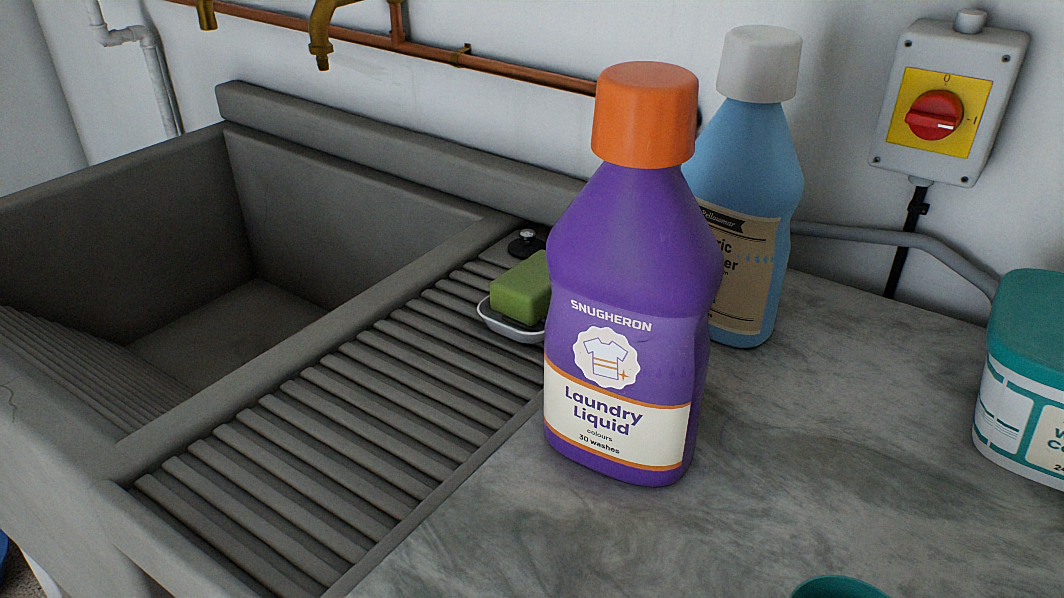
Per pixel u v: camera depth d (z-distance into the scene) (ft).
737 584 1.604
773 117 1.958
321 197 3.863
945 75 2.030
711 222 2.137
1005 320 1.817
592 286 1.579
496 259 3.051
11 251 3.426
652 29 2.678
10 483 2.584
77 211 3.610
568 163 3.163
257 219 4.319
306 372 2.456
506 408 2.317
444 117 3.454
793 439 1.963
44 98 5.459
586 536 1.707
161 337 4.114
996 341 1.755
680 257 1.488
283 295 4.459
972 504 1.785
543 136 3.174
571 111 3.035
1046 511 1.768
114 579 2.303
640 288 1.523
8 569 5.108
